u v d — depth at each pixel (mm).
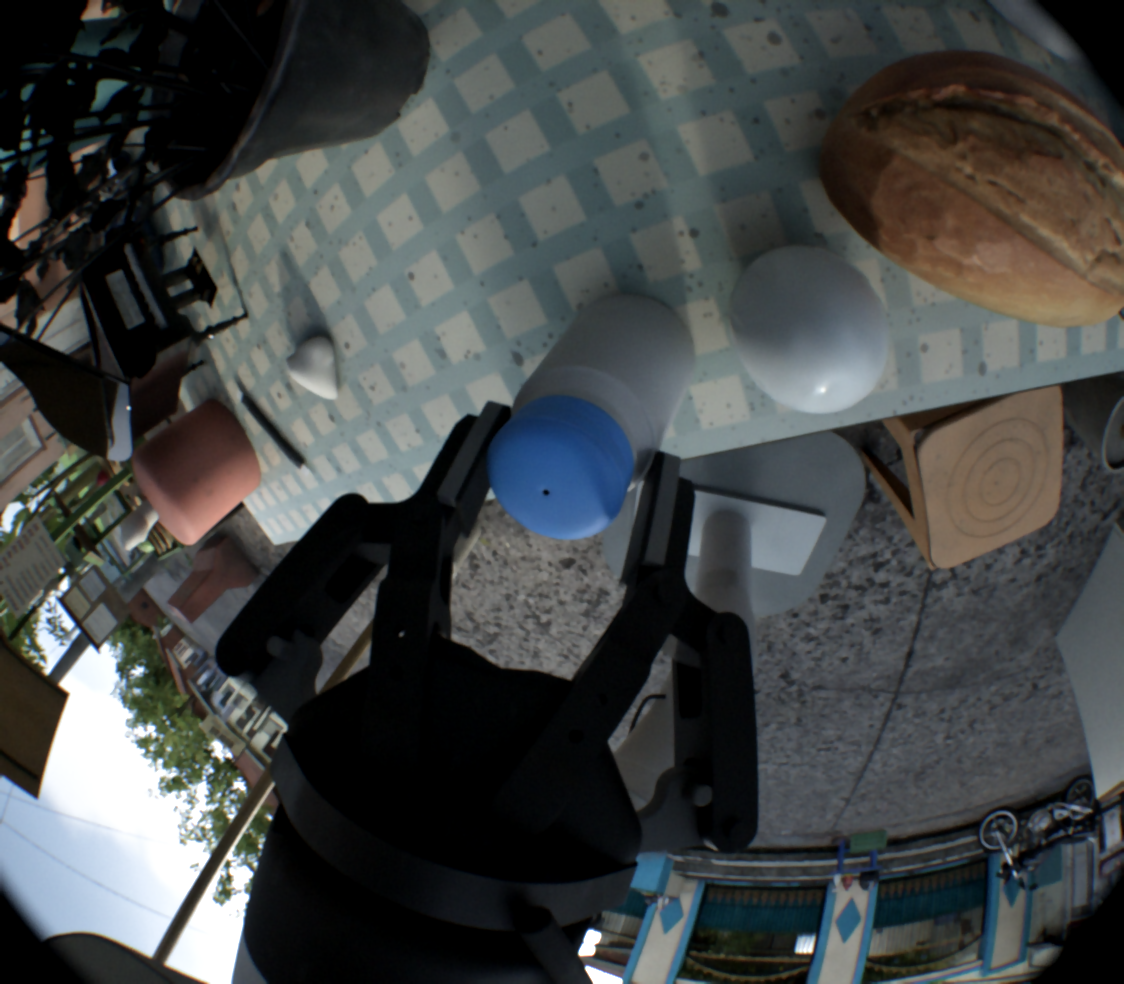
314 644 90
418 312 210
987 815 1777
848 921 2631
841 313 91
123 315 158
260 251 215
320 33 60
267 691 77
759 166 118
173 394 232
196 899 345
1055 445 280
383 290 208
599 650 82
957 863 2281
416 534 97
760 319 111
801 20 68
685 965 4504
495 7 97
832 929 2669
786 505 657
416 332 218
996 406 312
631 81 112
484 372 220
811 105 93
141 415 206
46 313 1004
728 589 556
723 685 84
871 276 125
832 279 94
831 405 109
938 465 391
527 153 144
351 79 92
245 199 191
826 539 662
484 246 177
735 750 75
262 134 82
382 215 180
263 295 237
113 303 147
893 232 82
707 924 3788
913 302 122
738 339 128
